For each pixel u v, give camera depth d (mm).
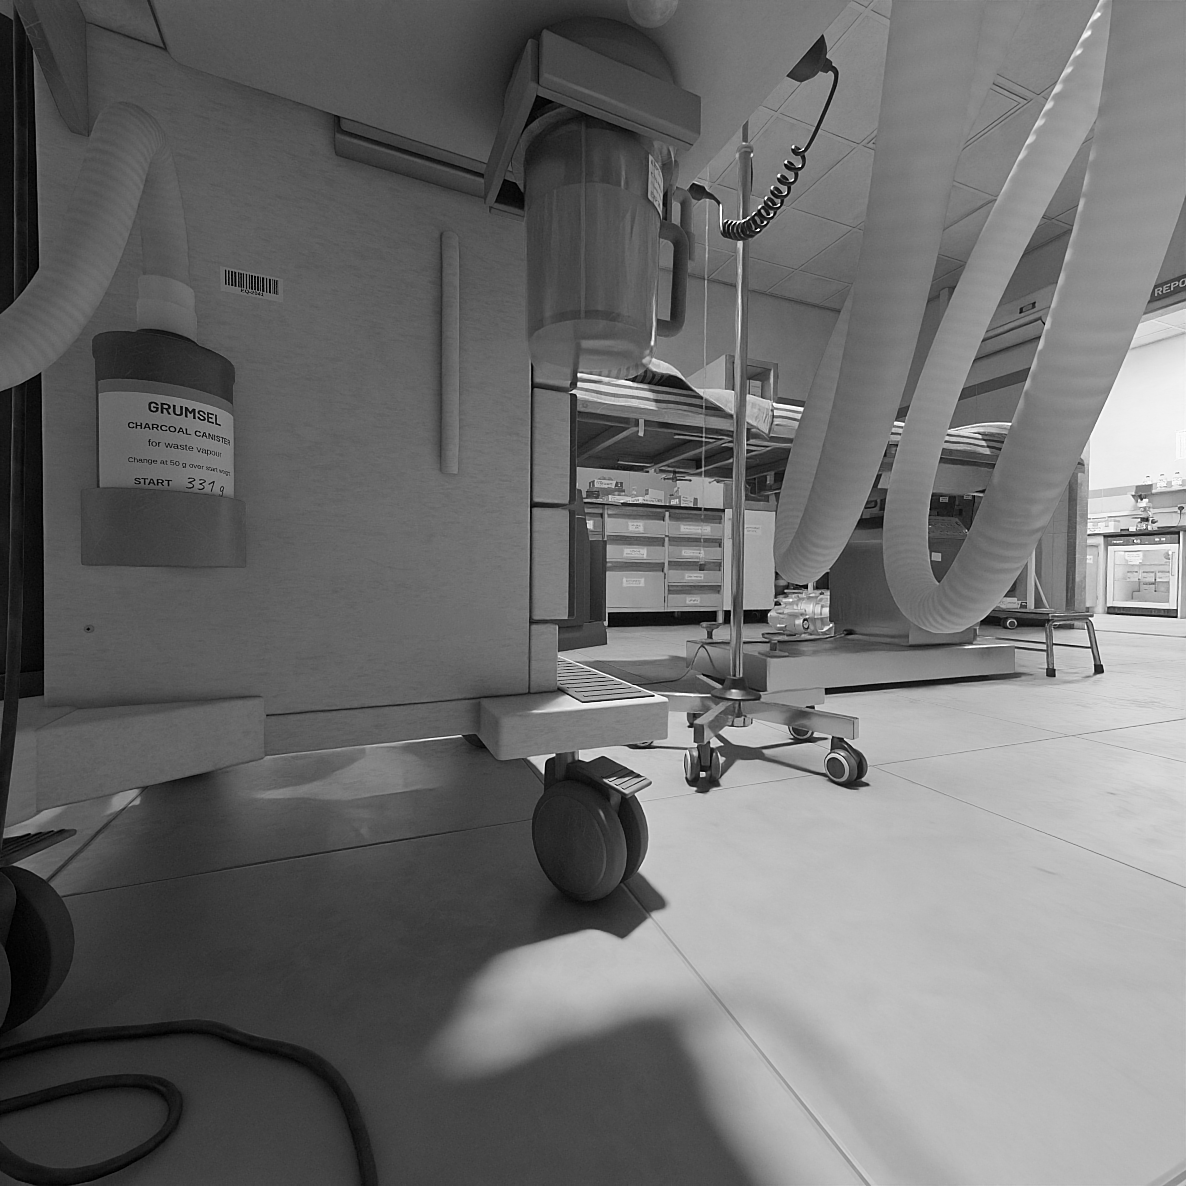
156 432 420
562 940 543
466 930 557
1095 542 6049
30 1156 346
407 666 596
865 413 193
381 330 580
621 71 414
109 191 354
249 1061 409
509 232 632
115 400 415
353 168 567
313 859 692
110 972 499
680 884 643
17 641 404
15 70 436
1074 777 1013
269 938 544
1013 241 278
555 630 664
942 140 152
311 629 558
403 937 545
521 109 420
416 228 592
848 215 3987
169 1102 373
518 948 531
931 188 157
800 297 5141
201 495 432
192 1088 388
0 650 510
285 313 544
